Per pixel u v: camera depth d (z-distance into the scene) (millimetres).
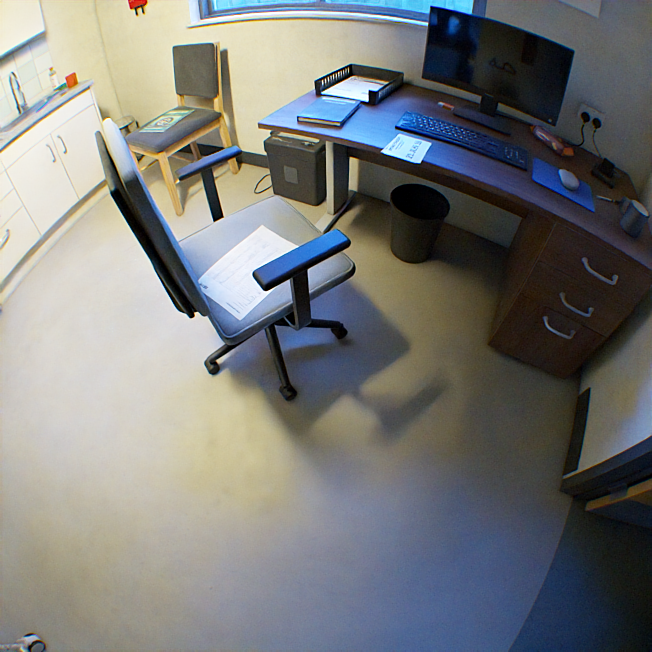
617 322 902
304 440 1201
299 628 800
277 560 951
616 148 974
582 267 865
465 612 793
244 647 743
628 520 824
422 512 1035
